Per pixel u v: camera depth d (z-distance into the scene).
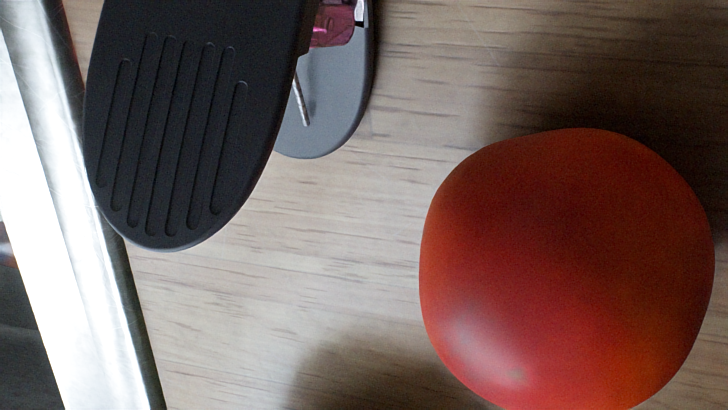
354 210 0.236
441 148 0.219
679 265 0.173
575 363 0.172
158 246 0.173
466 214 0.180
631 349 0.172
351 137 0.226
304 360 0.270
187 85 0.172
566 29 0.194
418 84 0.212
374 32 0.209
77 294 0.285
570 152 0.179
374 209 0.234
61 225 0.271
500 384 0.179
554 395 0.178
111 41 0.176
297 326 0.264
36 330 0.589
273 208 0.245
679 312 0.173
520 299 0.171
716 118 0.193
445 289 0.180
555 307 0.169
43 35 0.236
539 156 0.180
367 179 0.230
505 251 0.172
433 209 0.191
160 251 0.173
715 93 0.190
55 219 0.271
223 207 0.169
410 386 0.261
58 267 0.282
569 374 0.174
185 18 0.173
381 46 0.211
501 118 0.210
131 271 0.275
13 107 0.255
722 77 0.188
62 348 0.301
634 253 0.170
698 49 0.187
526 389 0.177
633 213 0.172
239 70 0.169
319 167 0.233
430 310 0.186
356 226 0.239
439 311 0.183
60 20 0.236
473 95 0.209
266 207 0.246
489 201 0.178
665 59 0.190
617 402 0.180
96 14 0.233
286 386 0.278
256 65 0.169
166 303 0.277
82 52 0.240
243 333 0.273
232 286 0.265
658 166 0.182
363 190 0.232
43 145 0.257
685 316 0.175
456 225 0.181
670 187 0.179
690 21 0.185
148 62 0.175
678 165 0.201
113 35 0.176
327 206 0.239
